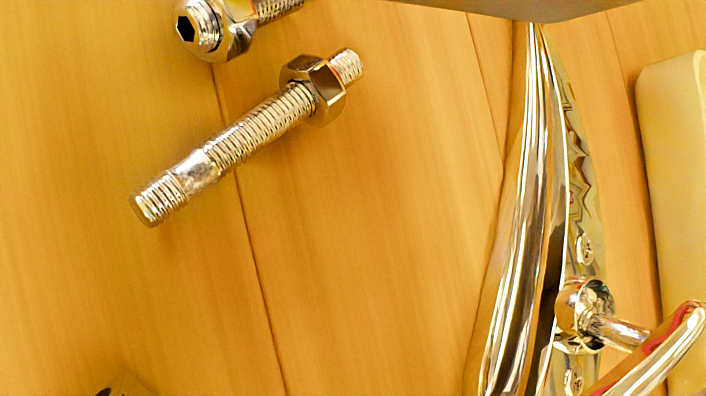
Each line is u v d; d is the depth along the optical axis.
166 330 0.109
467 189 0.154
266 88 0.126
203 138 0.117
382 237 0.138
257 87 0.125
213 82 0.120
